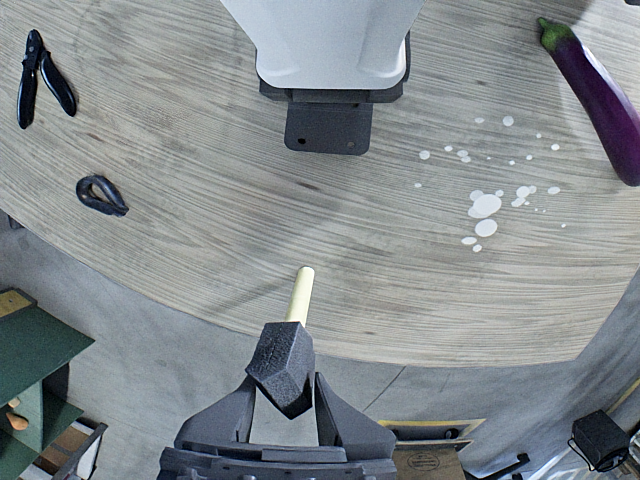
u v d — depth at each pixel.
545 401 0.459
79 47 0.330
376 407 0.568
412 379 0.642
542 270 0.233
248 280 0.243
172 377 0.624
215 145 0.294
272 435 0.457
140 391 0.551
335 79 0.141
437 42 0.325
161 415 0.472
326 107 0.296
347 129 0.288
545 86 0.304
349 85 0.154
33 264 0.805
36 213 0.259
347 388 0.632
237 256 0.253
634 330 0.590
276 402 0.073
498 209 0.263
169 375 0.629
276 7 0.069
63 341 0.570
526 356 0.184
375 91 0.163
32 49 0.321
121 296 0.791
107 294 0.789
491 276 0.237
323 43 0.092
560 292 0.219
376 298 0.234
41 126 0.297
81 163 0.284
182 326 0.755
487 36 0.325
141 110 0.306
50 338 0.547
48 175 0.277
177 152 0.291
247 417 0.058
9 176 0.273
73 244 0.249
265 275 0.246
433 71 0.315
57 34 0.336
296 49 0.098
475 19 0.332
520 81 0.308
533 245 0.246
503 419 0.434
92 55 0.327
